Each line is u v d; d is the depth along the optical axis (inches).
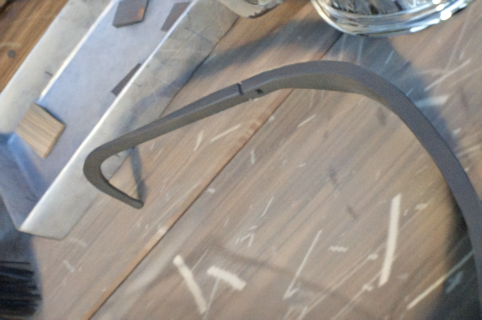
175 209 10.82
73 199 12.03
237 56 11.46
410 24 9.00
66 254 12.36
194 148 11.16
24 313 11.99
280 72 7.92
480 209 5.70
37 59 14.88
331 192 8.88
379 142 8.70
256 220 9.55
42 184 13.85
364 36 9.61
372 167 8.61
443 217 7.61
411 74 8.82
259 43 11.22
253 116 10.54
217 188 10.38
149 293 10.38
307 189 9.18
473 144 7.75
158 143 11.89
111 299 10.93
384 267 7.85
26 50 15.12
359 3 9.11
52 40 14.83
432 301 7.24
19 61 15.20
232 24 11.88
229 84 11.28
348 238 8.38
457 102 8.15
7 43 14.68
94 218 12.23
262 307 8.80
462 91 8.16
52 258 12.62
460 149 7.84
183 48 11.48
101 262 11.53
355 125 9.09
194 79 12.00
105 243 11.68
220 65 11.67
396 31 9.17
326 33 10.25
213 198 10.34
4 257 13.91
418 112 6.57
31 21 14.68
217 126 11.01
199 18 11.28
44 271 12.63
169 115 8.71
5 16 14.36
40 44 14.69
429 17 8.82
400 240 7.87
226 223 9.92
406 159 8.31
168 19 13.05
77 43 15.32
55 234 12.28
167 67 11.52
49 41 14.79
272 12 11.35
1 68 15.02
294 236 8.97
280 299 8.66
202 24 11.41
